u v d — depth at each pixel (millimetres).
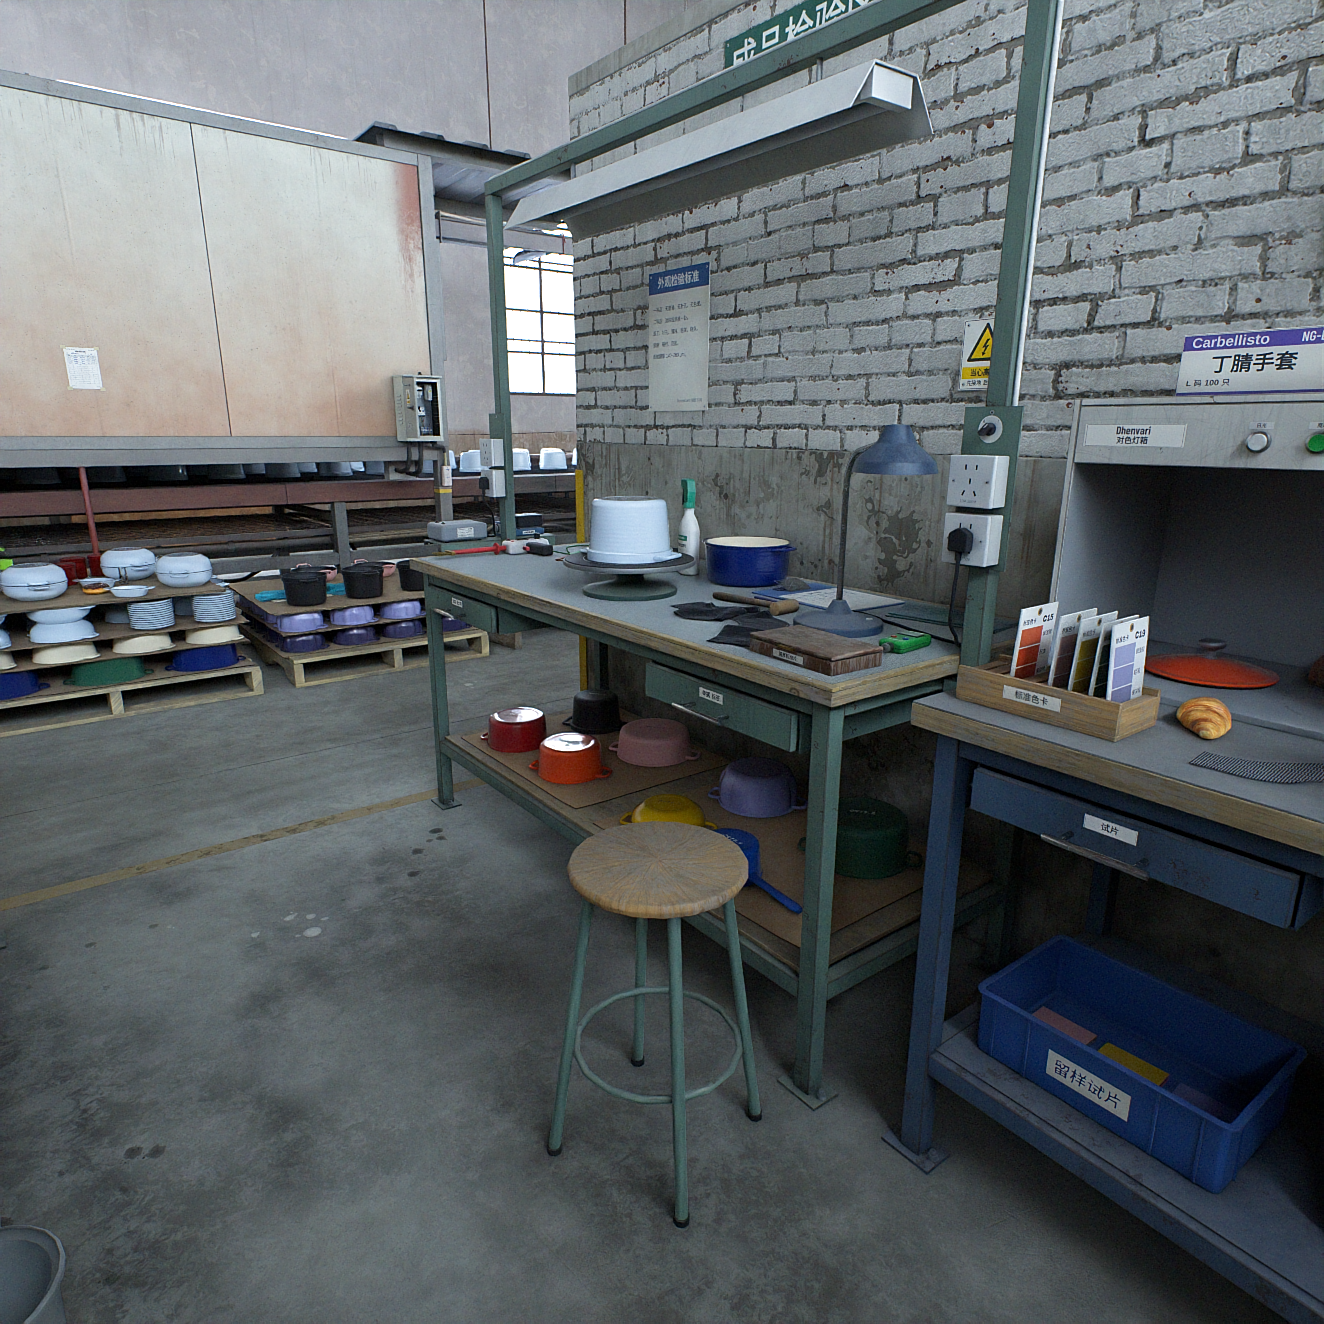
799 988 1687
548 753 2564
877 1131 1644
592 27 10008
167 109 4776
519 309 10354
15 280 4556
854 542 2342
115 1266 1385
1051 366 1853
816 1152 1596
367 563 5477
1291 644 1548
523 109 9728
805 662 1565
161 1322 1300
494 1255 1399
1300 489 1502
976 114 1897
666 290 2775
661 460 2939
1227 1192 1257
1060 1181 1541
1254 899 1053
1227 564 1607
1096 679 1235
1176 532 1666
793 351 2408
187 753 3496
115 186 4720
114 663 3899
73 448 4843
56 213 4598
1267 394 1206
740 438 2627
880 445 1524
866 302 2195
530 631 5561
